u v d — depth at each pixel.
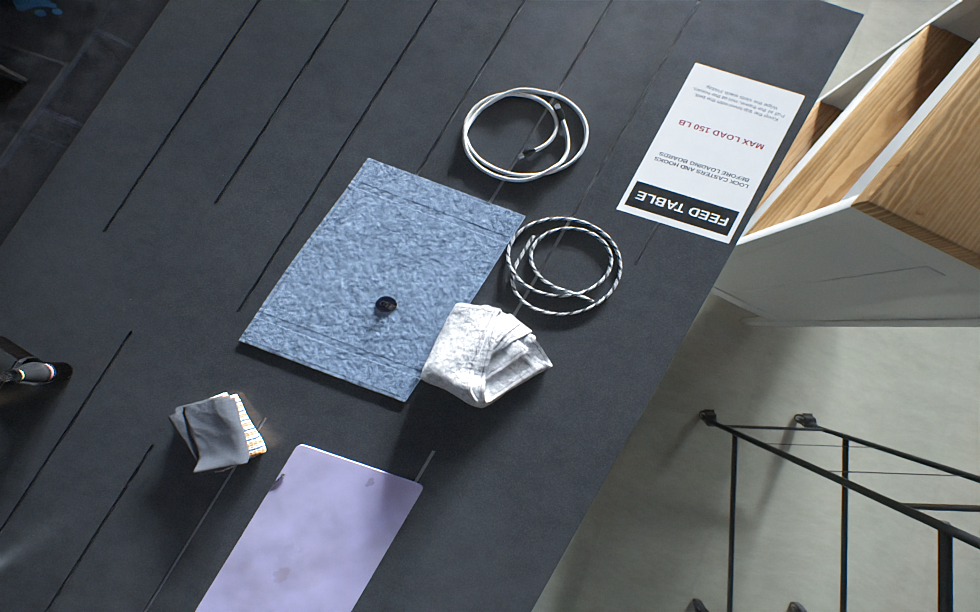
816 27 0.570
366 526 0.518
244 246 0.541
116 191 0.544
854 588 1.415
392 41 0.562
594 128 0.557
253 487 0.522
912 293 0.757
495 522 0.522
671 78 0.563
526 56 0.563
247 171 0.548
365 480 0.521
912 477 1.442
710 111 0.560
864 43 1.543
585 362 0.537
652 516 1.422
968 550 1.428
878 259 0.707
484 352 0.484
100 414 0.525
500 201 0.549
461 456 0.527
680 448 1.438
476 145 0.554
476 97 0.558
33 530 0.515
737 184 0.554
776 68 0.566
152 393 0.527
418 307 0.535
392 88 0.557
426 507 0.523
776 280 0.985
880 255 0.694
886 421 1.453
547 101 0.559
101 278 0.536
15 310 0.532
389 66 0.559
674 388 1.451
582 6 0.568
